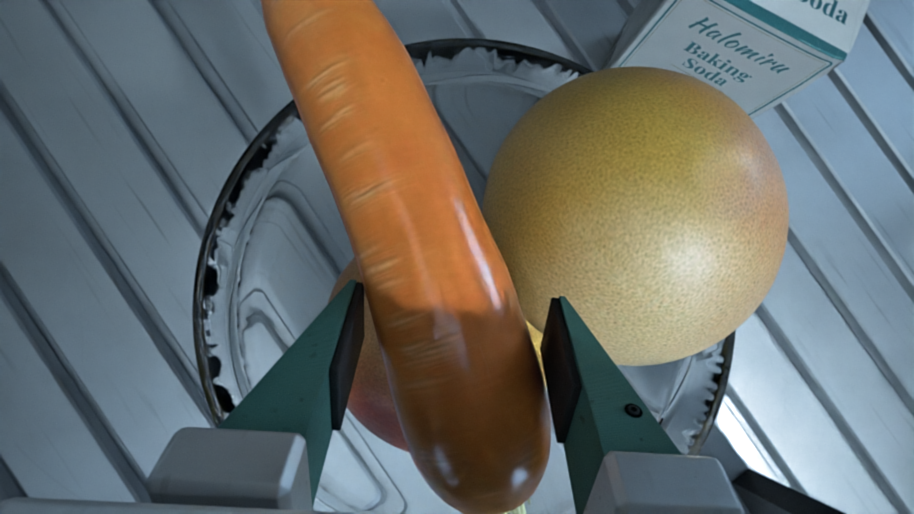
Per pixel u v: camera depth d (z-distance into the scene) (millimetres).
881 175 368
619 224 150
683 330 162
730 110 169
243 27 322
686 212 148
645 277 151
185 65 314
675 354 175
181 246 302
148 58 312
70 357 287
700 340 169
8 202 292
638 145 153
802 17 237
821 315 349
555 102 178
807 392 341
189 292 299
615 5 357
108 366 289
